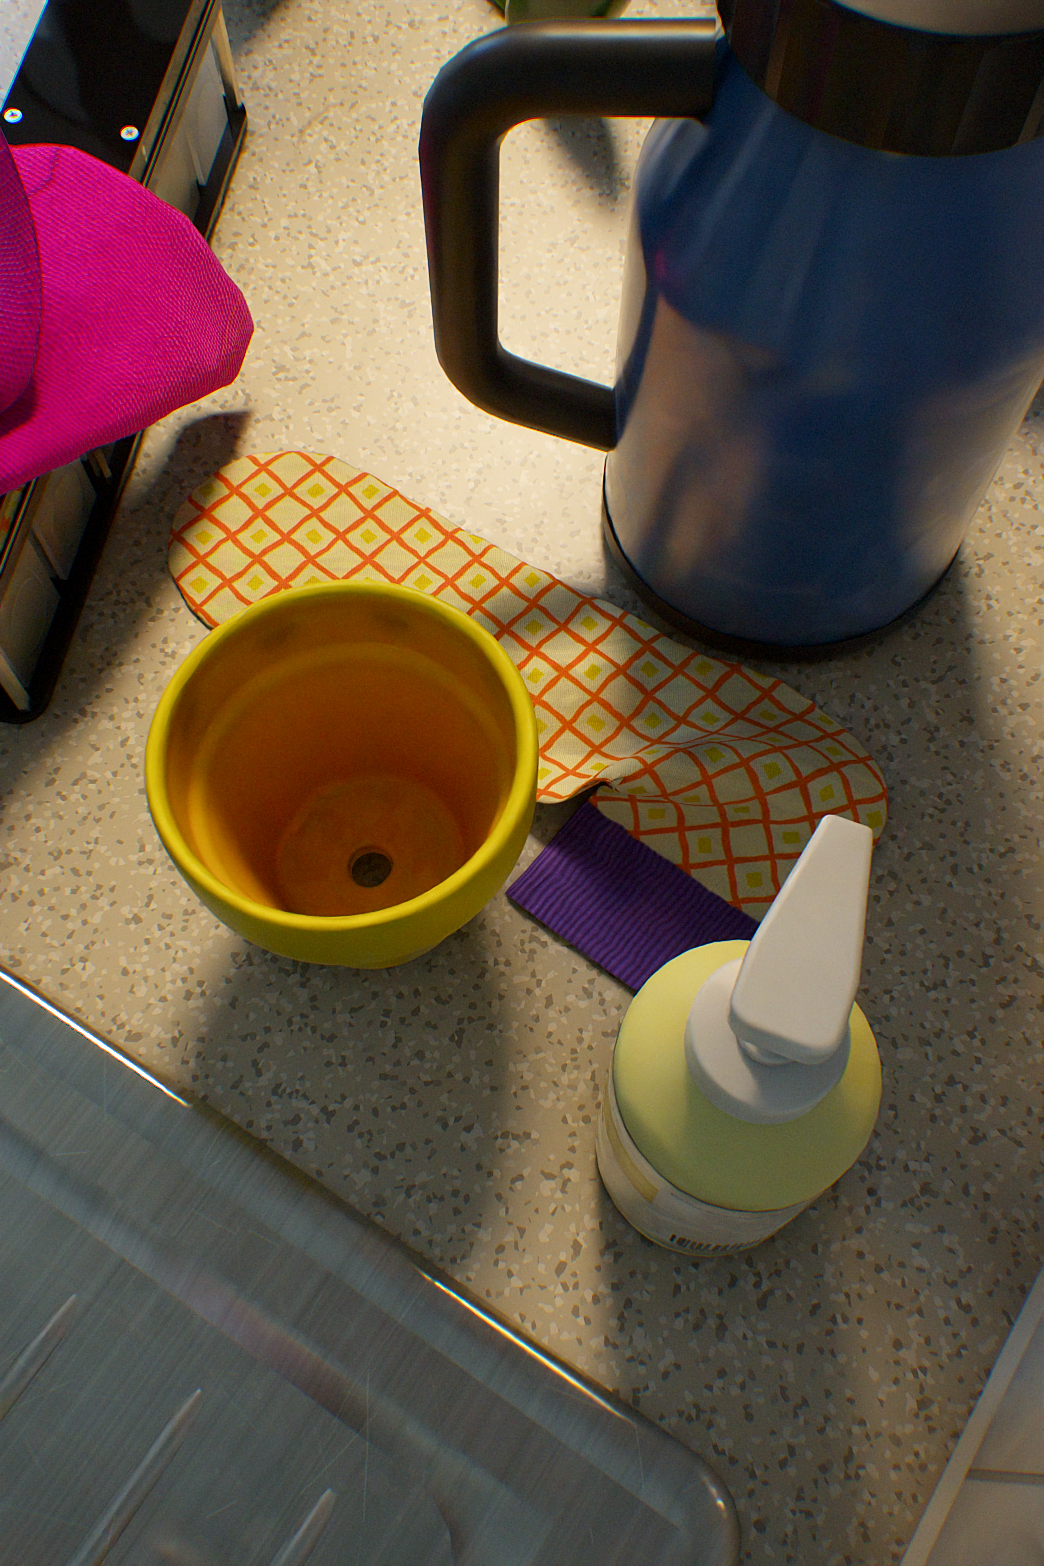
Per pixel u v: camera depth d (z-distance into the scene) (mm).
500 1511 402
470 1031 457
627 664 505
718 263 370
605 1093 387
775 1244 432
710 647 506
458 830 473
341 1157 441
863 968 466
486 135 375
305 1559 402
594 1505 402
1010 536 532
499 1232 433
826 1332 422
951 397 380
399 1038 456
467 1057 454
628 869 476
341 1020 458
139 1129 442
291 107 616
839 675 508
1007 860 481
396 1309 421
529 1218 434
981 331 367
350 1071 452
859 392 375
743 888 474
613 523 507
